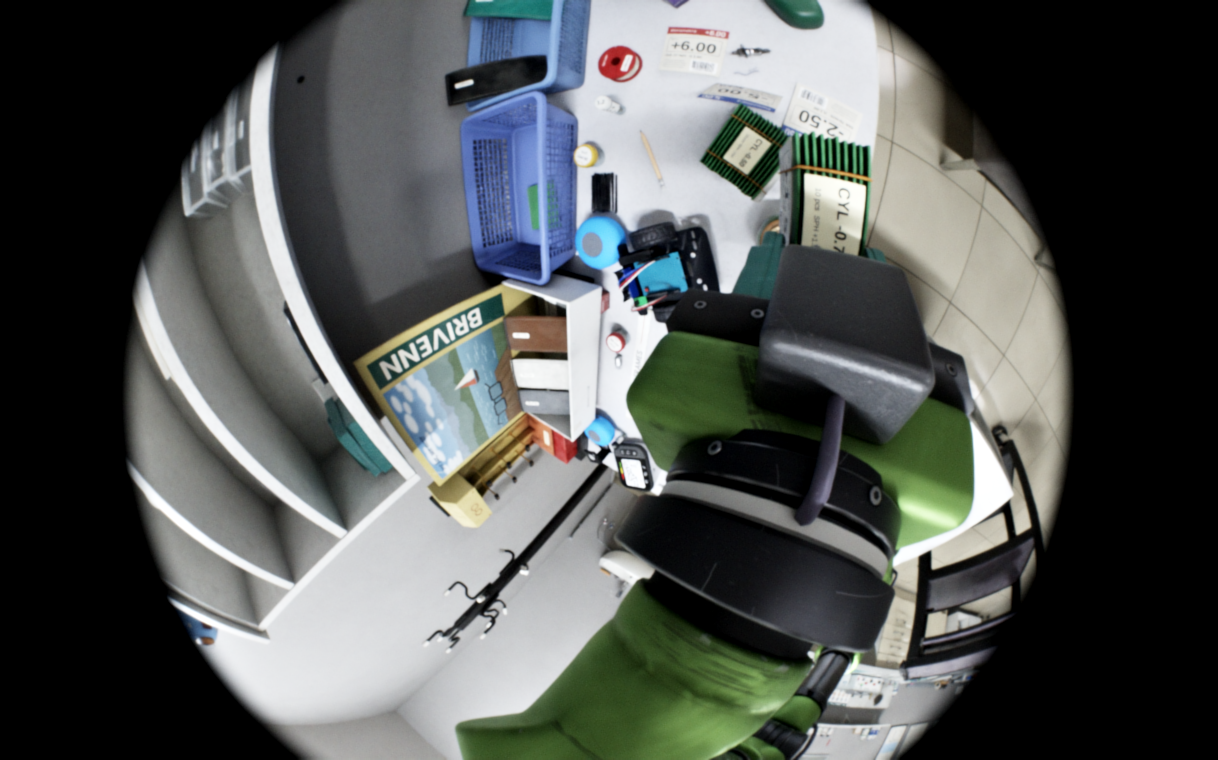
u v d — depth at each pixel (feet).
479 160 1.262
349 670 1.410
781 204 0.431
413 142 0.875
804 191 0.267
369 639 1.776
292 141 0.338
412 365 1.183
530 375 1.874
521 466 3.454
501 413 1.958
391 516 1.851
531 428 2.532
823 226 0.277
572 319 1.352
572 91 0.878
